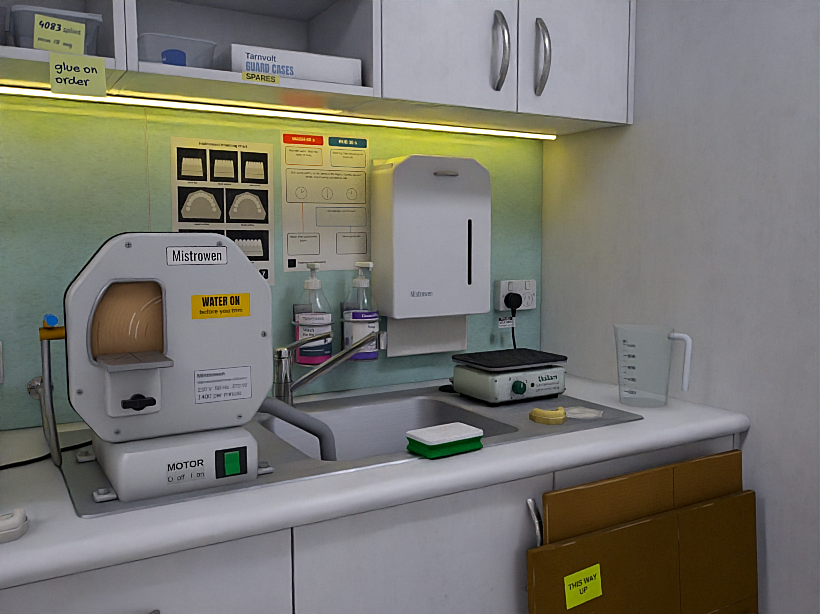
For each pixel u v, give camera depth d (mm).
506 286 1838
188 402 1046
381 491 1022
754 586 1379
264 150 1528
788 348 1350
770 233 1369
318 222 1599
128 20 1098
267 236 1545
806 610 1346
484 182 1687
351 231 1641
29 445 1232
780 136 1343
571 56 1533
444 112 1476
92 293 971
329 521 1003
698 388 1524
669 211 1565
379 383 1711
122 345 1006
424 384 1735
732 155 1429
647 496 1256
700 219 1500
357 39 1353
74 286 961
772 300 1372
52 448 1050
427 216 1618
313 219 1593
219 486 1016
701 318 1509
